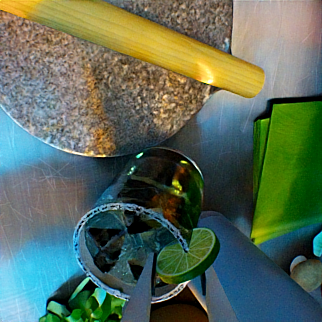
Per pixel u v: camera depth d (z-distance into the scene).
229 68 0.292
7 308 0.370
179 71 0.283
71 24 0.235
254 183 0.447
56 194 0.349
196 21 0.335
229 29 0.351
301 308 0.292
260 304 0.303
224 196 0.437
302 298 0.303
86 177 0.355
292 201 0.472
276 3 0.375
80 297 0.385
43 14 0.227
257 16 0.371
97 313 0.387
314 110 0.432
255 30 0.376
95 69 0.312
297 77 0.420
